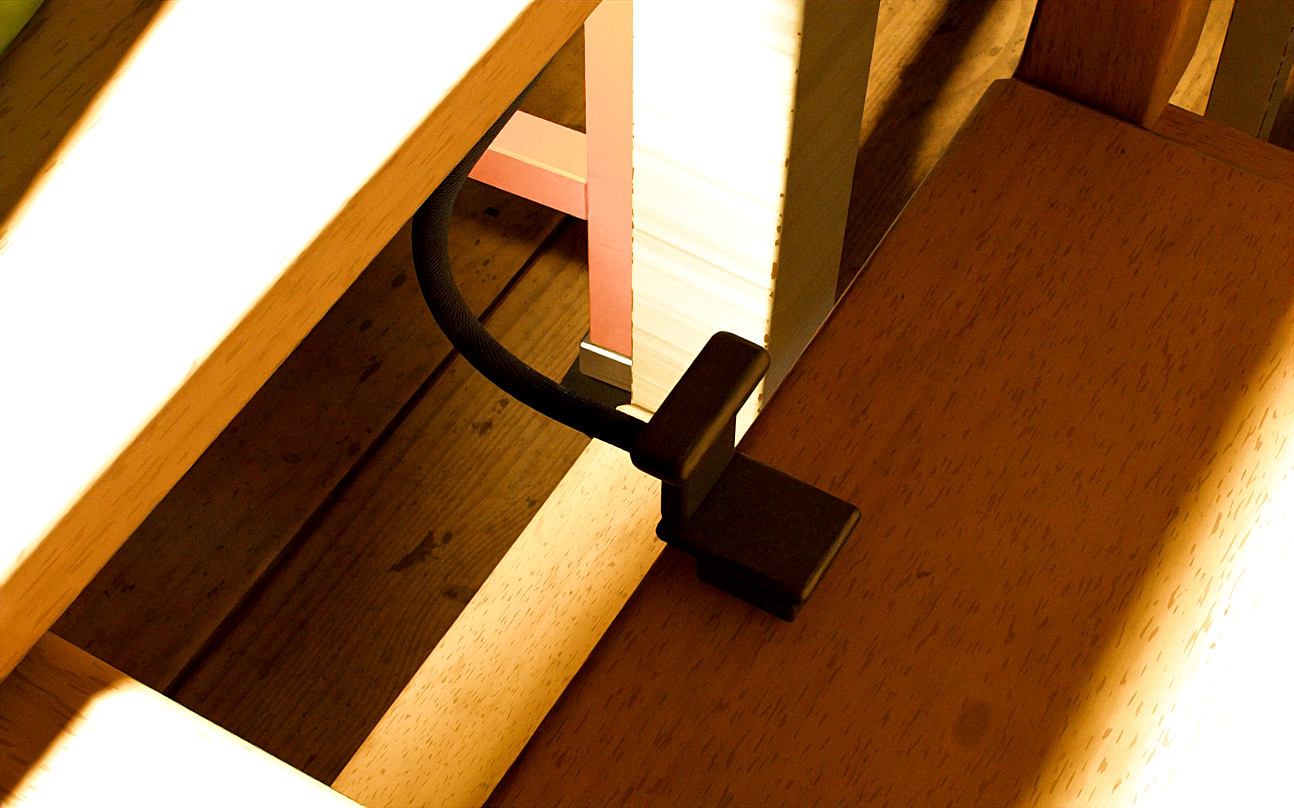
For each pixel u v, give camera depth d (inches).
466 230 50.48
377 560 45.09
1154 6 20.26
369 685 43.34
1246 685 17.44
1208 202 20.53
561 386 18.10
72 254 10.17
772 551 17.60
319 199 10.39
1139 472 18.67
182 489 46.08
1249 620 17.80
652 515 30.62
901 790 16.85
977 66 53.92
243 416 47.23
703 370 17.17
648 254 36.44
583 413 17.92
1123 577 18.03
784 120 32.39
